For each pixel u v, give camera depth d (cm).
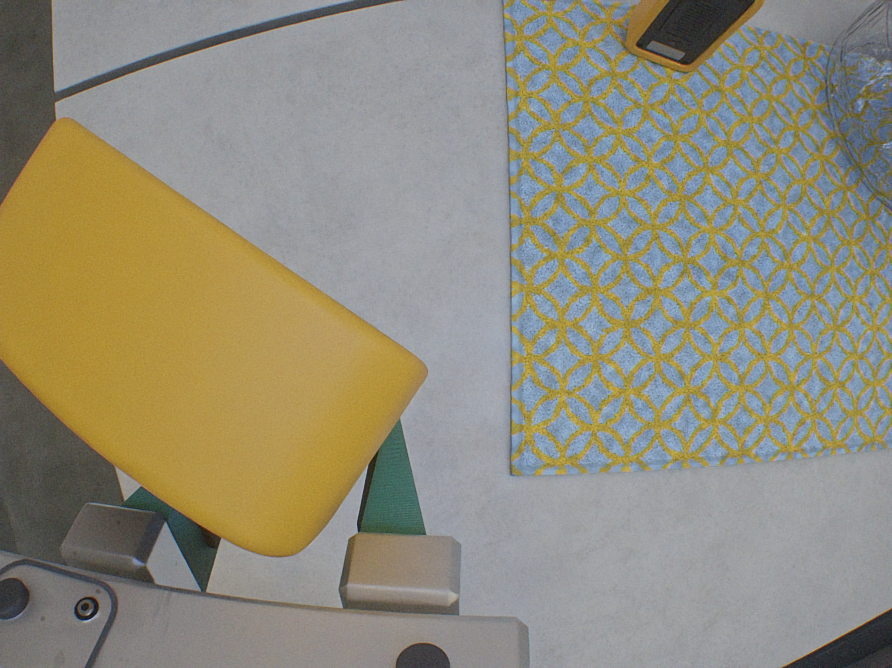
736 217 48.1
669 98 48.1
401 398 7.6
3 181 125.4
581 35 47.8
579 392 46.4
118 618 6.4
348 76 46.6
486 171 47.1
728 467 47.5
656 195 47.6
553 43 47.6
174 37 45.7
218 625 6.5
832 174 49.1
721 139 48.3
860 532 48.4
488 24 47.7
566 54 47.6
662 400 46.9
